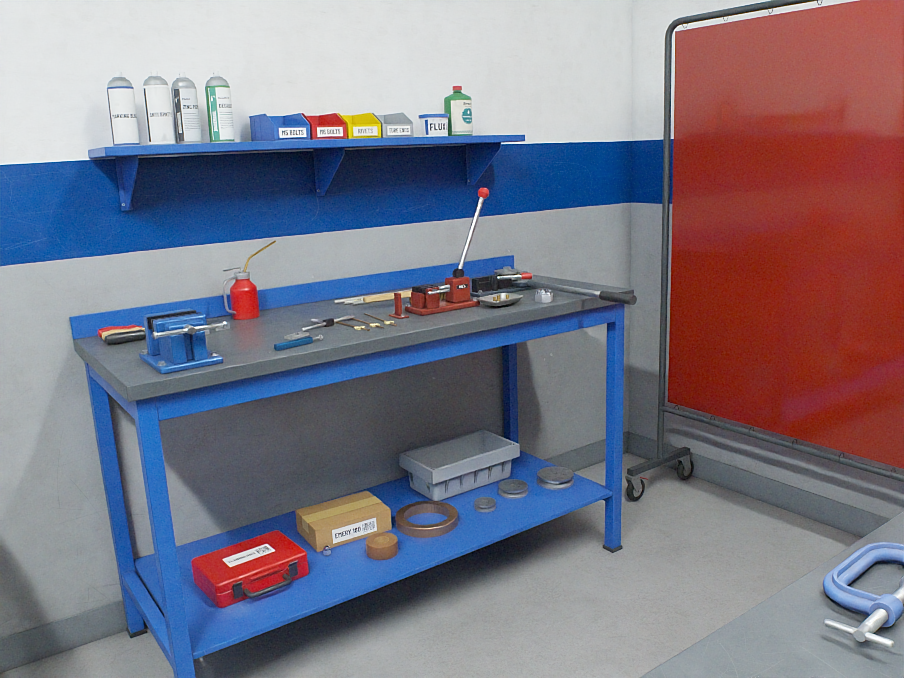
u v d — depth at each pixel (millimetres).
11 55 1828
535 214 2877
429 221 2610
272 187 2271
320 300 2397
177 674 1733
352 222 2443
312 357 1779
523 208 2839
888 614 696
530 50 2738
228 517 2363
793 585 784
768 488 2845
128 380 1587
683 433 3142
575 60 2867
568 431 3173
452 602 2317
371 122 2258
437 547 2203
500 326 2091
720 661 673
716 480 3036
